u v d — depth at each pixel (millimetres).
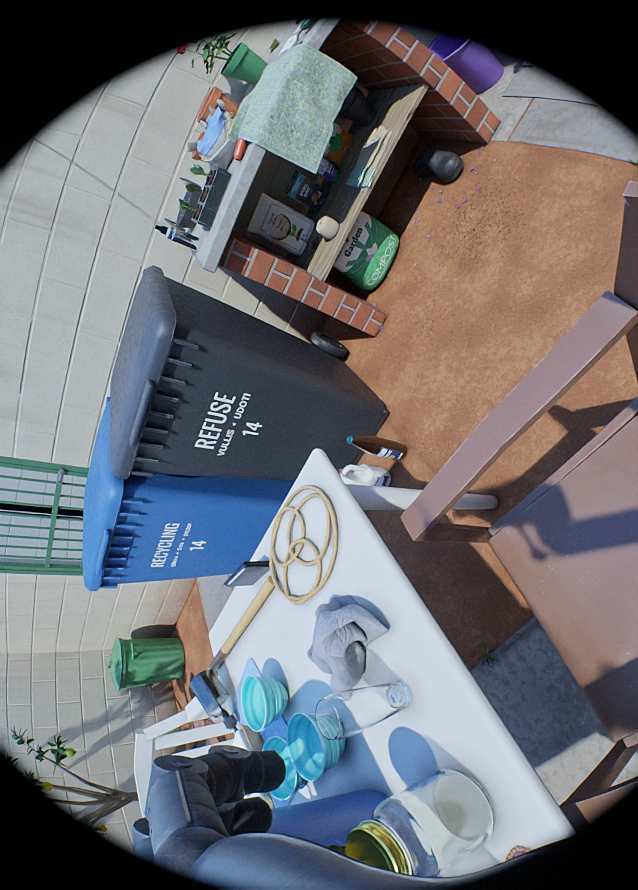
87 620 2931
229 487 1635
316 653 540
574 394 1078
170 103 1292
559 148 1176
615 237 1018
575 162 1127
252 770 124
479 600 1218
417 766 490
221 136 1158
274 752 136
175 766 101
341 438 1614
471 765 431
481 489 1275
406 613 552
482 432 565
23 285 1470
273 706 692
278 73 1014
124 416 1137
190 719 1253
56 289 1541
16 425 1813
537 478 1133
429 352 1543
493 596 1183
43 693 2705
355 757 580
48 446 1955
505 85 1372
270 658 815
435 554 1379
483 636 1185
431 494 636
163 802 80
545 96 1209
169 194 1509
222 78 1301
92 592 2766
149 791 96
